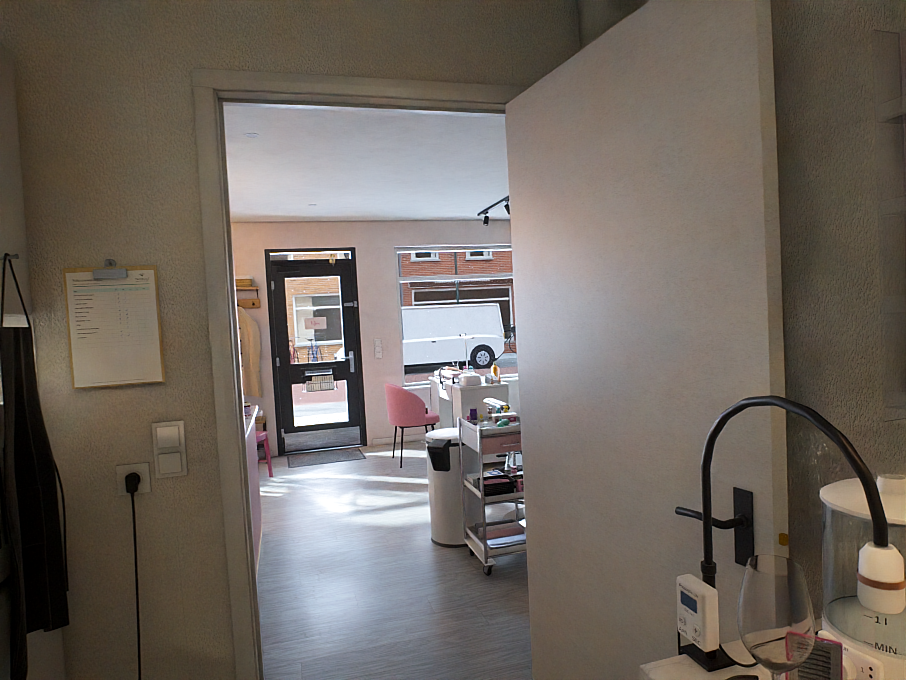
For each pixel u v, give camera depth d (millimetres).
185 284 1573
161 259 1555
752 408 1065
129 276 1526
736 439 1101
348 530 4021
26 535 1292
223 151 1631
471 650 2485
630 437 1376
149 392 1556
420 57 1734
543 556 1772
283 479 5459
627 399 1377
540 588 1801
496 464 5591
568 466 1619
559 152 1558
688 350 1196
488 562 3153
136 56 1525
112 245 1522
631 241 1328
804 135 1098
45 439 1396
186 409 1582
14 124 1430
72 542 1513
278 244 6411
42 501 1387
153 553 1568
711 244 1124
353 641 2606
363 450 6521
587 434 1530
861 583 598
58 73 1476
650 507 1329
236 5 1589
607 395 1444
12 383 1251
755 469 1067
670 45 1181
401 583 3163
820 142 1066
